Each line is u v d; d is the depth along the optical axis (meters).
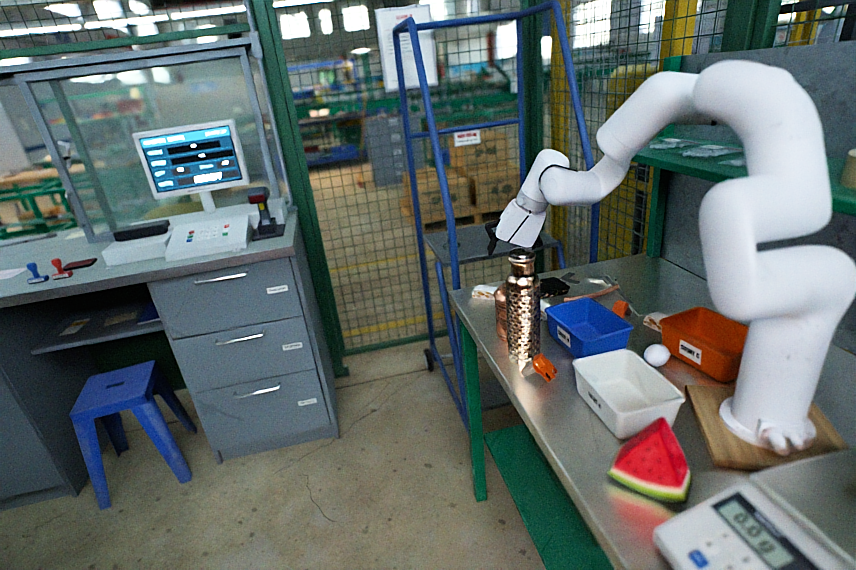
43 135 1.831
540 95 2.129
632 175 2.845
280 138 2.042
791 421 0.716
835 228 0.919
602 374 0.927
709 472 0.722
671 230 1.373
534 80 2.119
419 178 4.771
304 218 2.187
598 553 1.156
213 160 1.855
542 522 1.252
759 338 0.701
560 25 1.609
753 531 0.562
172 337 1.755
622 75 2.630
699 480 0.711
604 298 1.254
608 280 1.332
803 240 0.985
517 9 32.183
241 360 1.845
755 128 0.653
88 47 1.785
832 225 0.923
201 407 1.895
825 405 0.818
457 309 1.328
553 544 1.192
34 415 1.814
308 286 2.030
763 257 0.642
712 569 0.552
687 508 0.672
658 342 1.044
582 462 0.770
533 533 1.226
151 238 1.767
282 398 1.948
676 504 0.680
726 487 0.695
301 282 1.783
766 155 0.648
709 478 0.712
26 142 10.726
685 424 0.816
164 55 1.820
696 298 1.195
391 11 1.911
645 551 0.623
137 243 1.728
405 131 2.013
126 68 1.794
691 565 0.565
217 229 1.784
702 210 0.683
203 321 1.753
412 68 2.011
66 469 1.935
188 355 1.795
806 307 0.634
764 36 1.026
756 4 1.027
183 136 1.802
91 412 1.777
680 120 0.817
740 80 0.645
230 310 1.755
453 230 1.551
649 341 1.052
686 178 1.276
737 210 0.624
